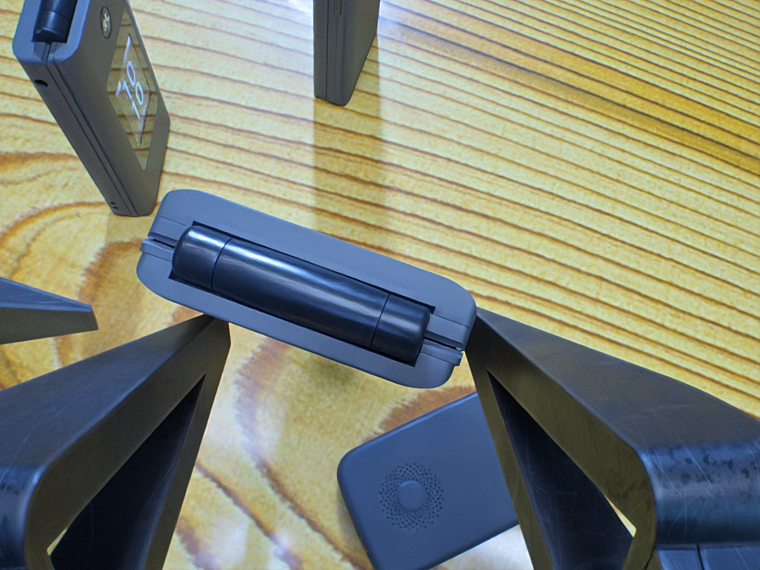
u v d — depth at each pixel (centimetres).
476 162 32.5
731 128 34.8
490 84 34.2
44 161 30.1
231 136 31.6
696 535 7.3
